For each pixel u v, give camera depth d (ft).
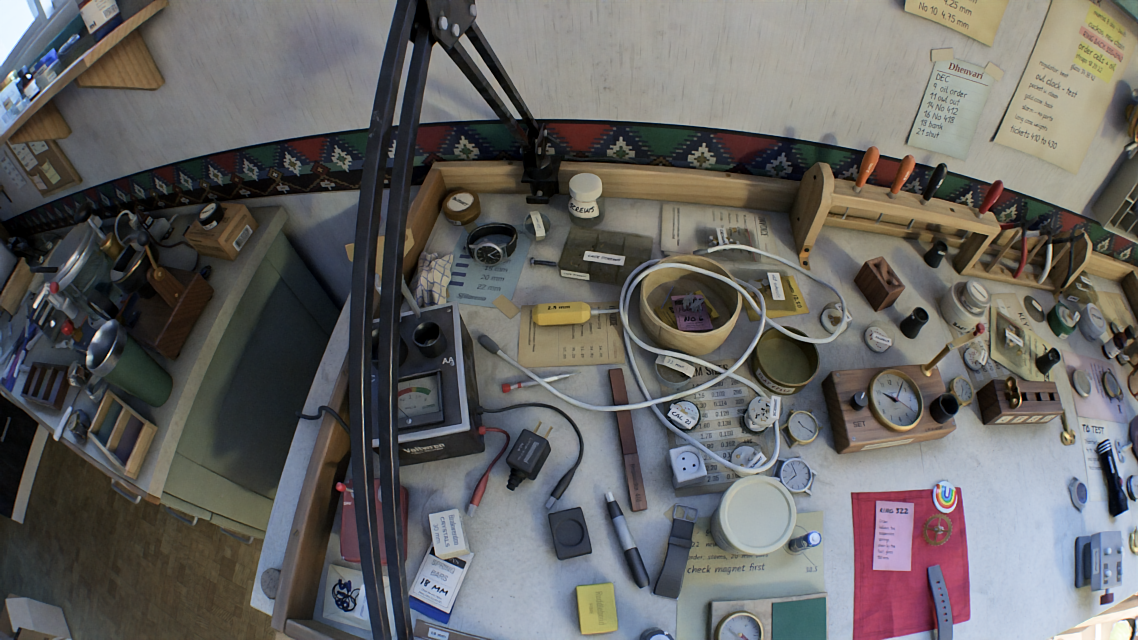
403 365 1.422
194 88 1.732
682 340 1.602
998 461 1.349
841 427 1.430
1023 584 1.056
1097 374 1.479
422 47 0.779
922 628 1.070
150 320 1.826
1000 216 1.868
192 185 2.385
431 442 1.355
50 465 4.175
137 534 3.825
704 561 1.299
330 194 2.440
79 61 0.901
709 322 1.714
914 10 1.163
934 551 1.211
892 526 1.284
